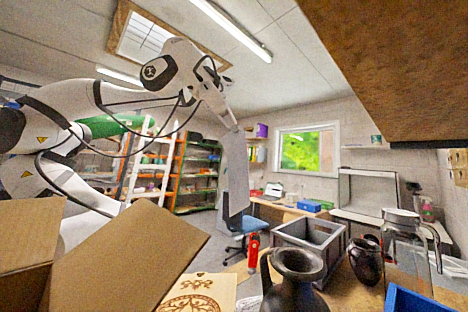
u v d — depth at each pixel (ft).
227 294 1.021
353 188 7.333
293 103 9.897
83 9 4.395
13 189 1.275
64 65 7.344
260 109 11.393
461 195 3.562
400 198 6.223
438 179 5.792
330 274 1.746
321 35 0.520
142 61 6.697
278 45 5.215
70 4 4.272
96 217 1.333
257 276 1.710
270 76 7.068
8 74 7.693
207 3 3.823
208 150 15.217
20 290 0.713
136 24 6.562
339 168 6.440
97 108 1.450
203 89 1.119
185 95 1.603
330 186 8.143
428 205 5.319
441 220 5.552
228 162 1.254
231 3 3.945
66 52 6.363
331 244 1.933
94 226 1.266
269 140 11.459
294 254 1.064
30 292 0.732
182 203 13.112
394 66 0.646
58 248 1.055
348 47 0.563
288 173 9.776
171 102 1.702
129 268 0.581
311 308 0.852
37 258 0.764
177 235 0.636
